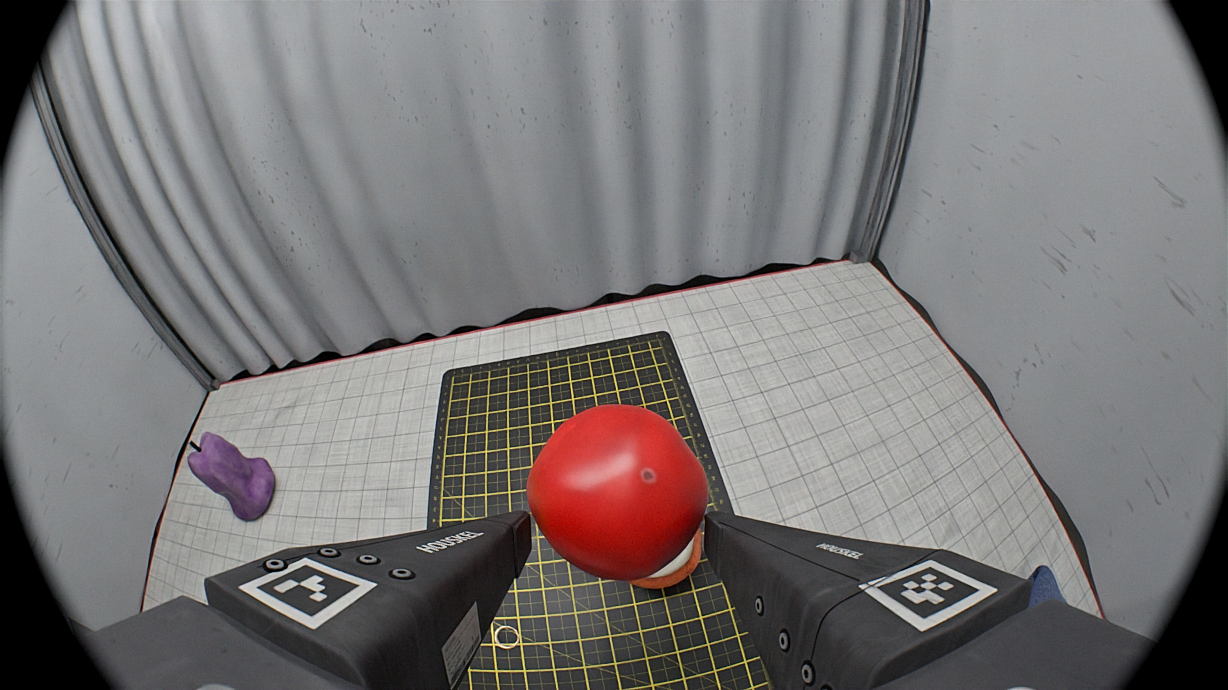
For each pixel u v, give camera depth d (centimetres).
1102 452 15.7
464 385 45.0
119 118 15.4
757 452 35.6
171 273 33.5
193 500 29.4
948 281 40.8
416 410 42.8
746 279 55.3
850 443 34.4
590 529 9.4
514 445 38.5
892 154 42.6
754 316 49.6
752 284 54.4
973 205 33.7
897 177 46.9
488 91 34.2
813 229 52.2
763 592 6.5
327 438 39.7
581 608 25.8
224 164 28.4
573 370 45.5
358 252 40.9
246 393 45.9
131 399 26.7
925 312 138.8
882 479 30.6
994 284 32.1
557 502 10.0
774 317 49.1
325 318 45.6
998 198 28.8
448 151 36.4
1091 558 13.3
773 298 51.8
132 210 24.2
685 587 26.5
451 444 38.8
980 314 35.1
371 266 42.9
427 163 36.0
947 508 26.2
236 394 45.7
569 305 53.2
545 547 30.2
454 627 5.3
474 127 36.6
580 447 11.0
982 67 24.8
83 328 17.8
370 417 42.2
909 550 5.3
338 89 28.0
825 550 6.6
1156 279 9.7
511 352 48.9
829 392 39.4
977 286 34.8
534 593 26.9
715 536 10.5
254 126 27.1
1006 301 30.8
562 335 50.3
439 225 41.7
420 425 41.2
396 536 7.3
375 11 24.3
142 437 27.3
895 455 32.1
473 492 34.5
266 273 40.2
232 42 19.7
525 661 22.2
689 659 21.7
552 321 52.5
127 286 27.1
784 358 43.9
